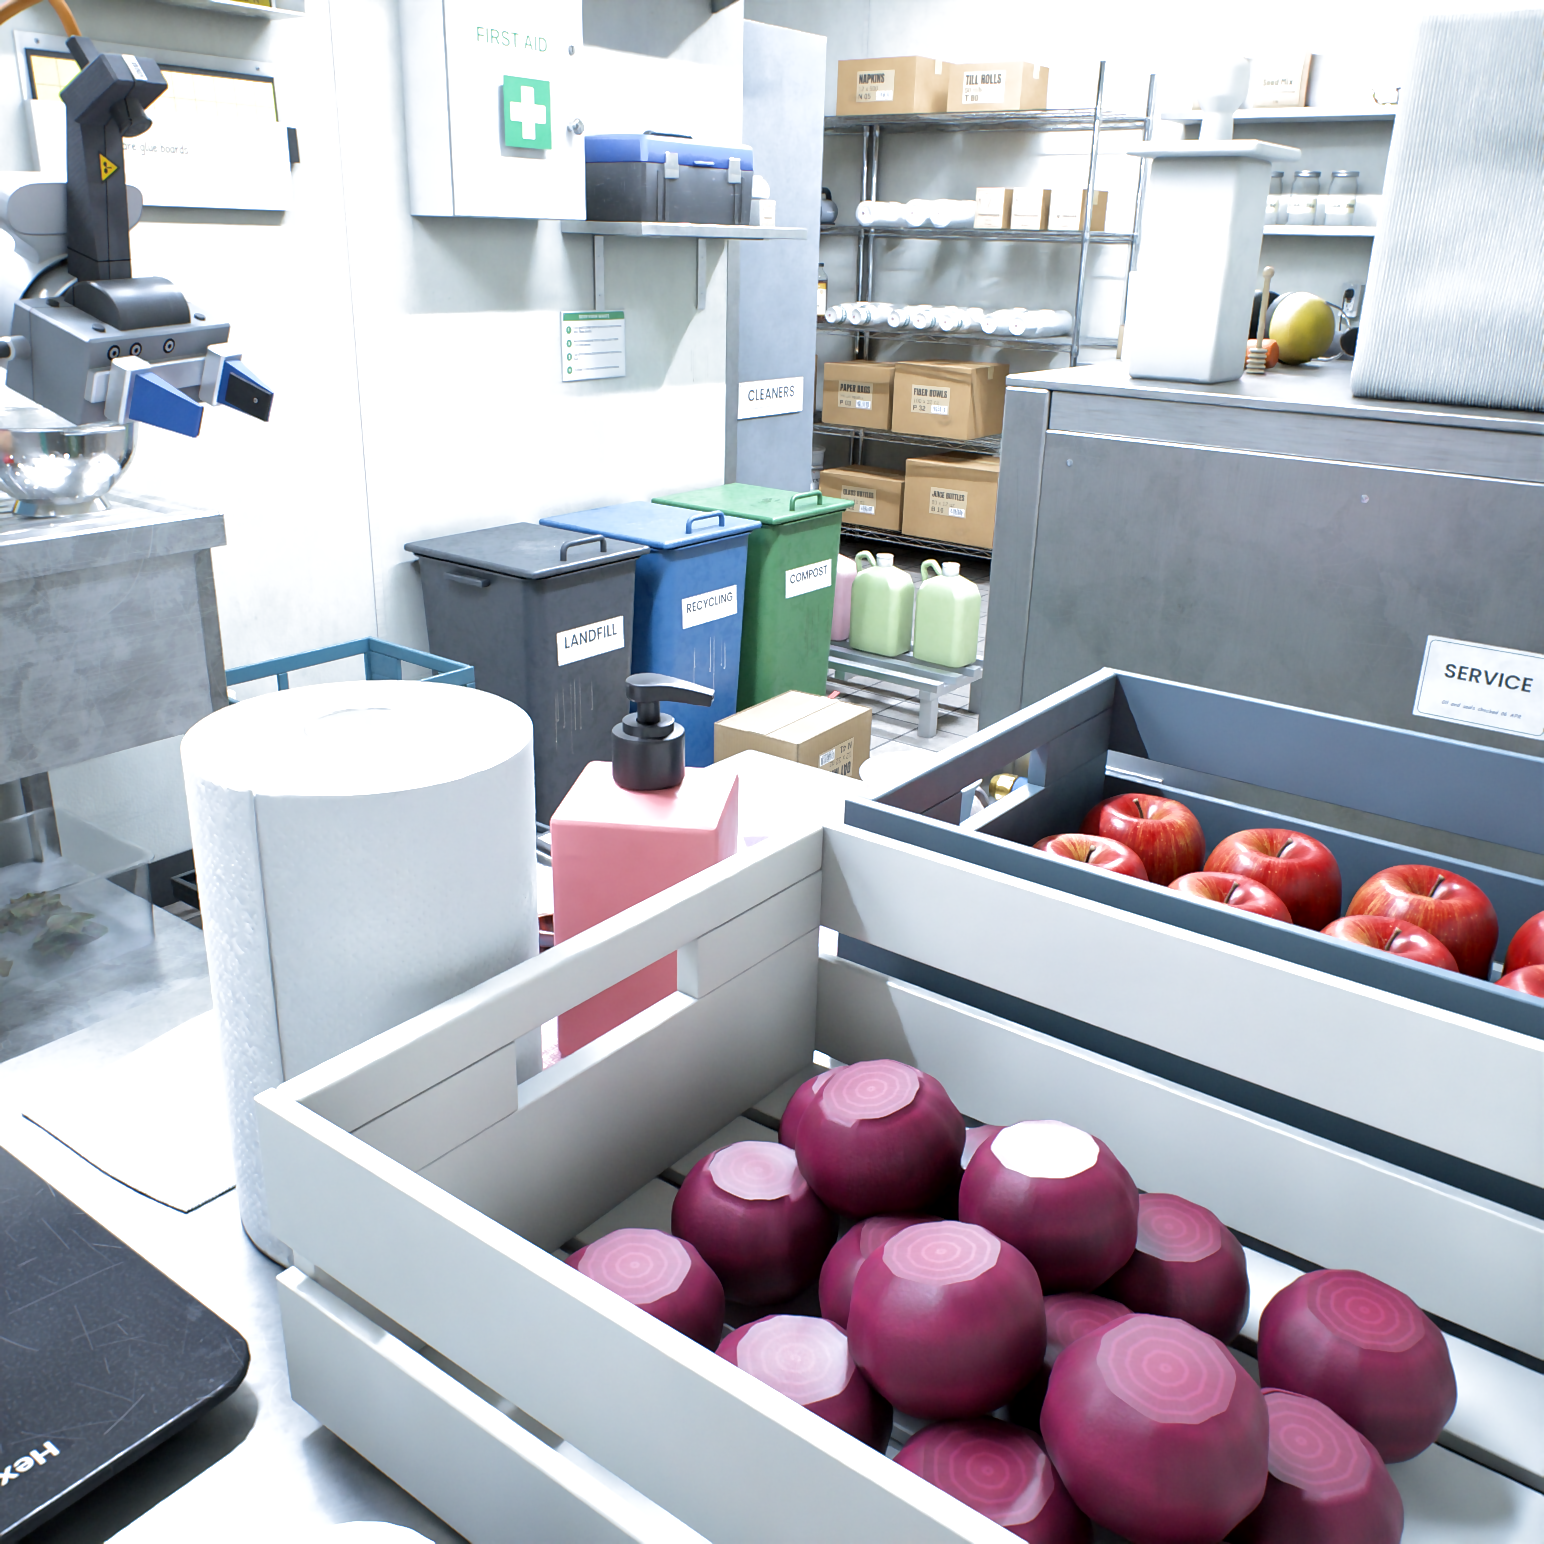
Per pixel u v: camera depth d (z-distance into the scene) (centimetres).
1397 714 129.0
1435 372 126.6
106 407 70.4
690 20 336.0
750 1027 61.5
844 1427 40.6
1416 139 122.6
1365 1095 50.5
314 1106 42.4
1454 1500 44.2
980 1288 40.1
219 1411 47.1
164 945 221.6
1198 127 498.0
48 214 70.2
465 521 316.7
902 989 62.4
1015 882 57.4
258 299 263.6
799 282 402.4
